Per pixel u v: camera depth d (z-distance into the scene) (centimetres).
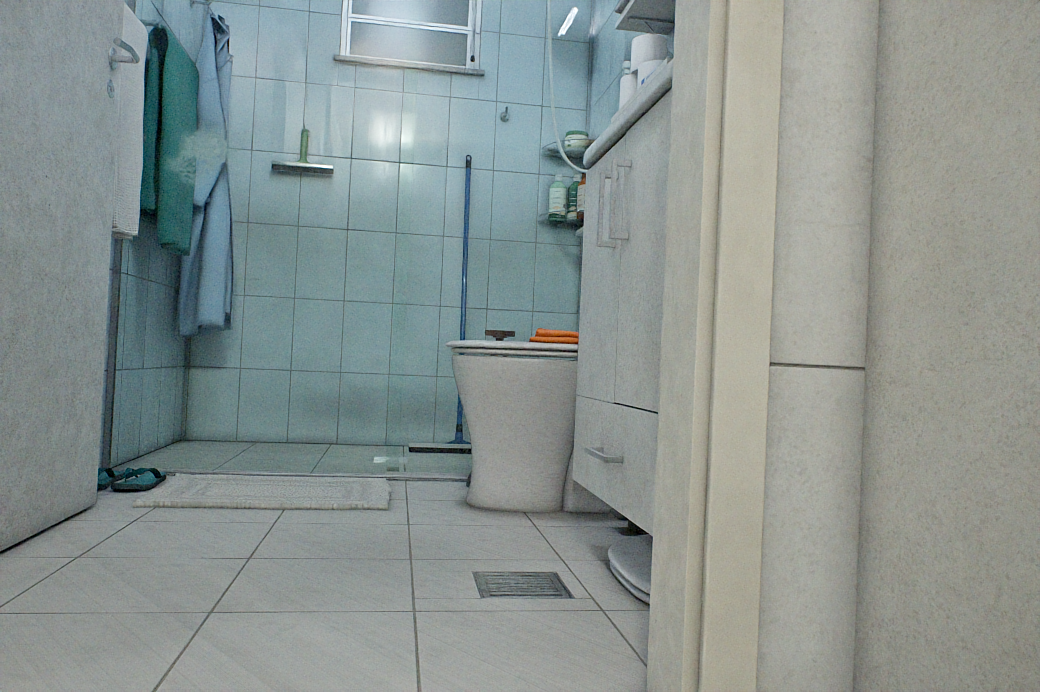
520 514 194.1
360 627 109.4
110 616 109.2
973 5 68.2
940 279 70.7
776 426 79.9
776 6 79.1
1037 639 58.3
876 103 81.7
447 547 157.3
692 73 83.3
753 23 78.7
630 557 141.1
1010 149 63.3
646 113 126.6
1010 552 61.3
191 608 114.2
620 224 138.6
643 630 113.6
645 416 119.6
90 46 164.3
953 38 70.6
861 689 79.4
